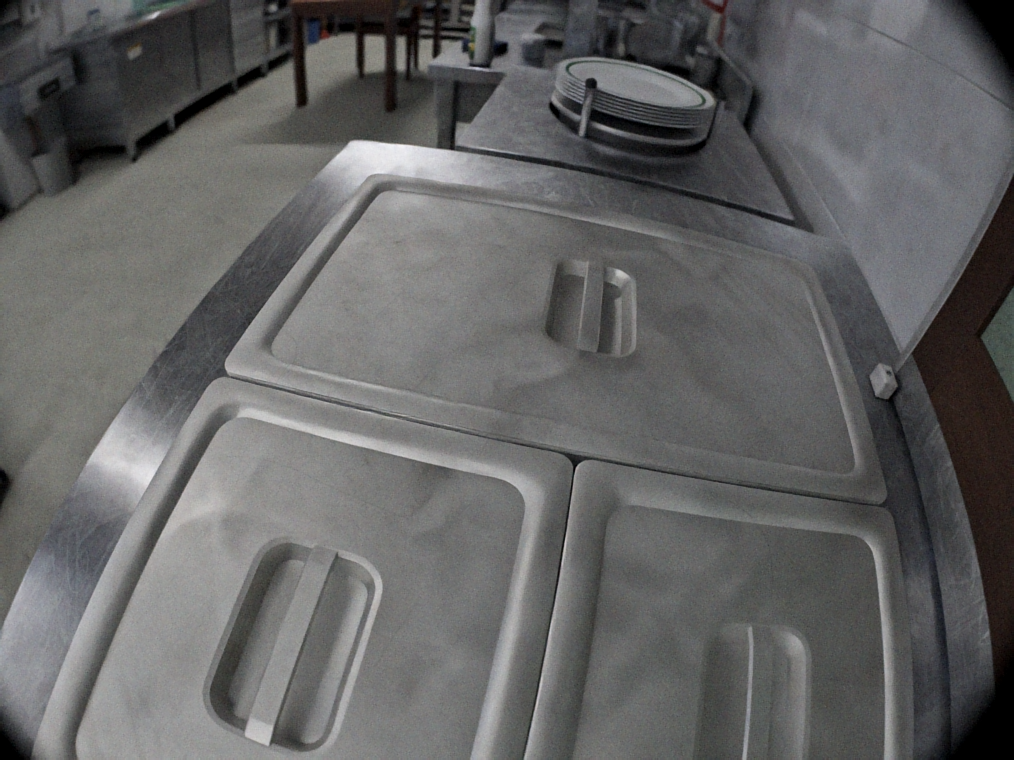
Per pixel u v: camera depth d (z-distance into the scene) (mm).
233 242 2014
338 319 424
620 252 520
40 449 1253
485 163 634
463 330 425
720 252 543
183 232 2061
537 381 394
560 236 529
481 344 416
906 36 418
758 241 572
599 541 305
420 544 301
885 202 513
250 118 3001
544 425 359
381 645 256
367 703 233
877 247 532
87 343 1574
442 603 277
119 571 254
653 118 697
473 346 413
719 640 273
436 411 361
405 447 341
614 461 349
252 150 2640
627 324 454
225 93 3423
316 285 451
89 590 245
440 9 3354
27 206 2287
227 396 354
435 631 265
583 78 754
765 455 360
